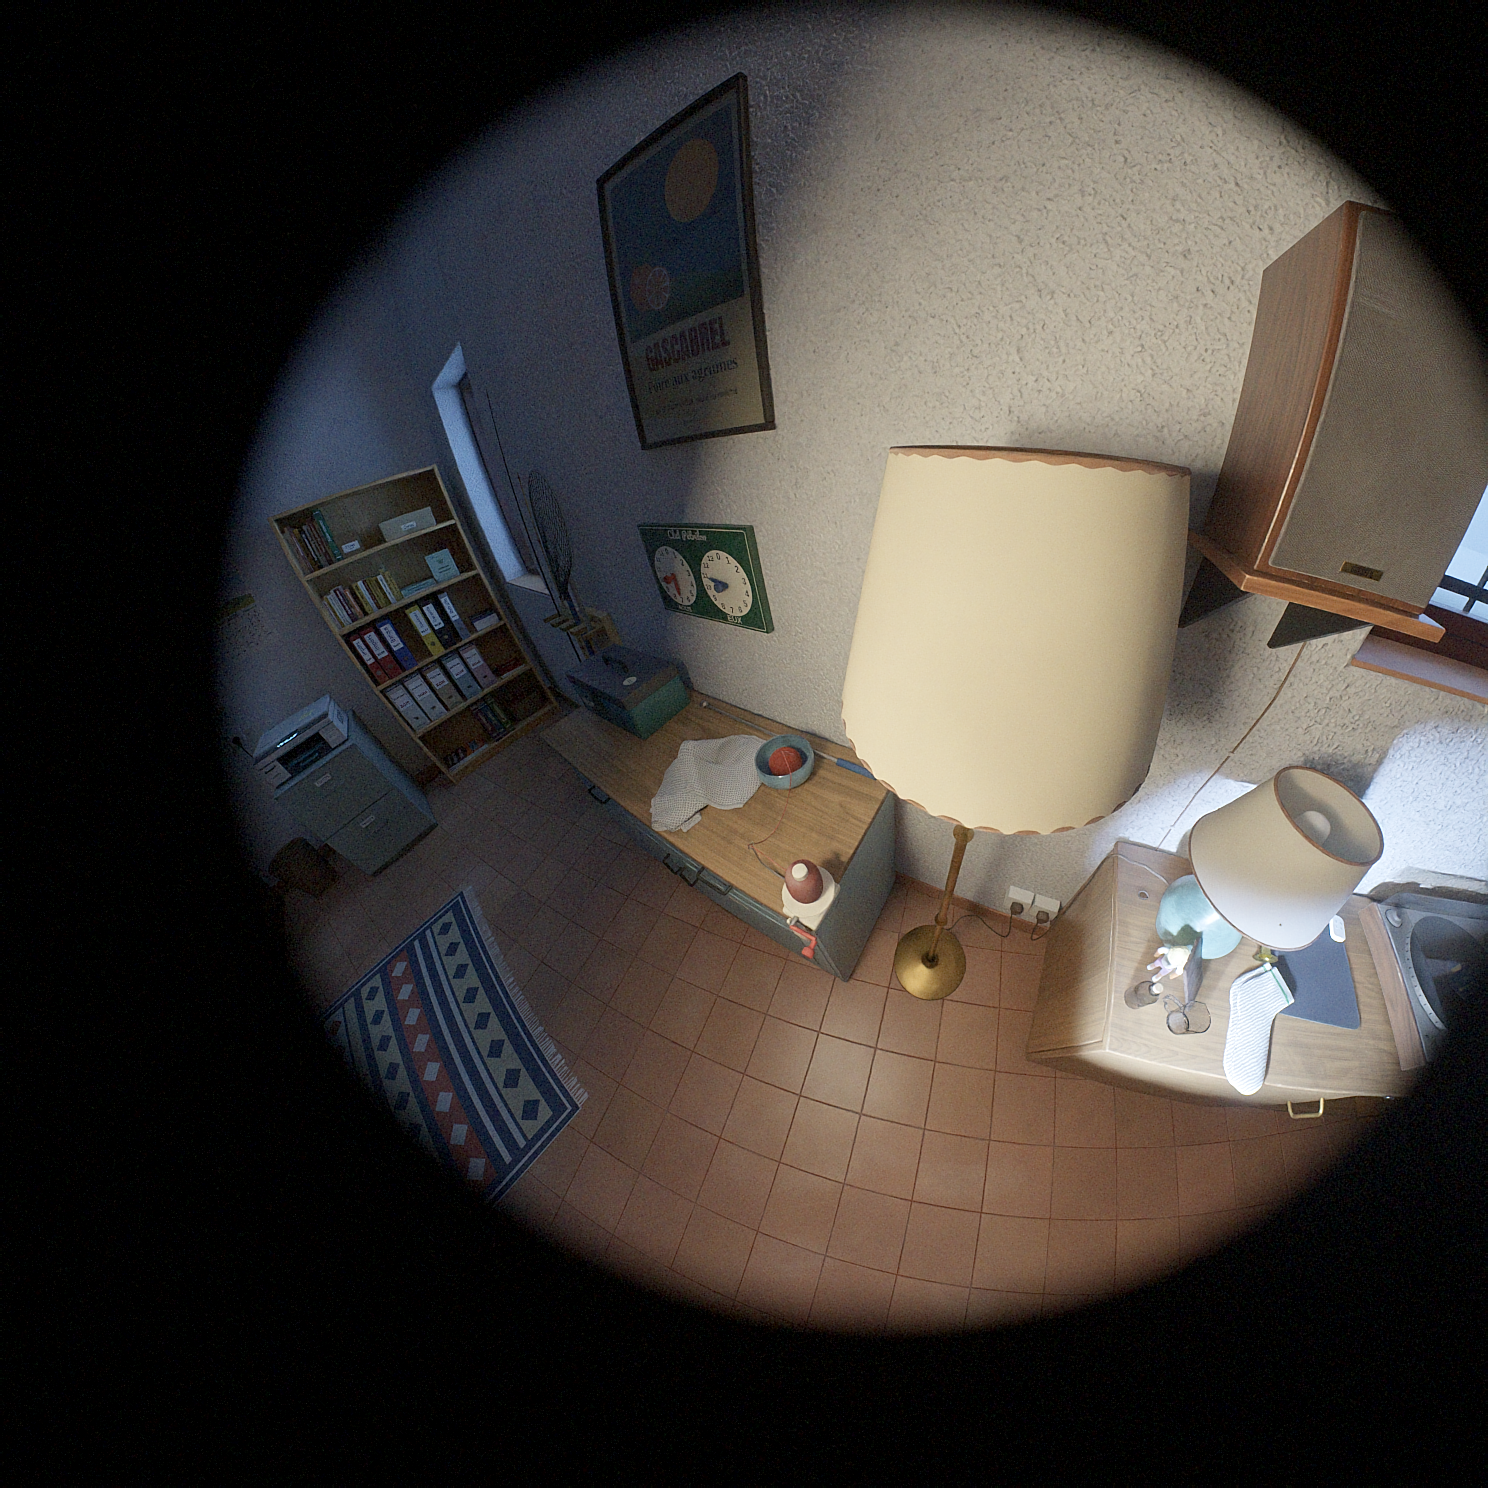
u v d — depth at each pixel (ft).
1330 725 1.460
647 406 2.214
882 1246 1.566
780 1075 2.807
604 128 1.106
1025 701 0.751
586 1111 2.195
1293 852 1.069
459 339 2.747
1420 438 0.493
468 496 4.878
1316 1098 1.054
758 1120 2.433
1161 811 2.268
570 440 2.811
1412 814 1.365
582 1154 1.849
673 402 2.114
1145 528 0.619
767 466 2.148
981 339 1.350
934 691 0.835
